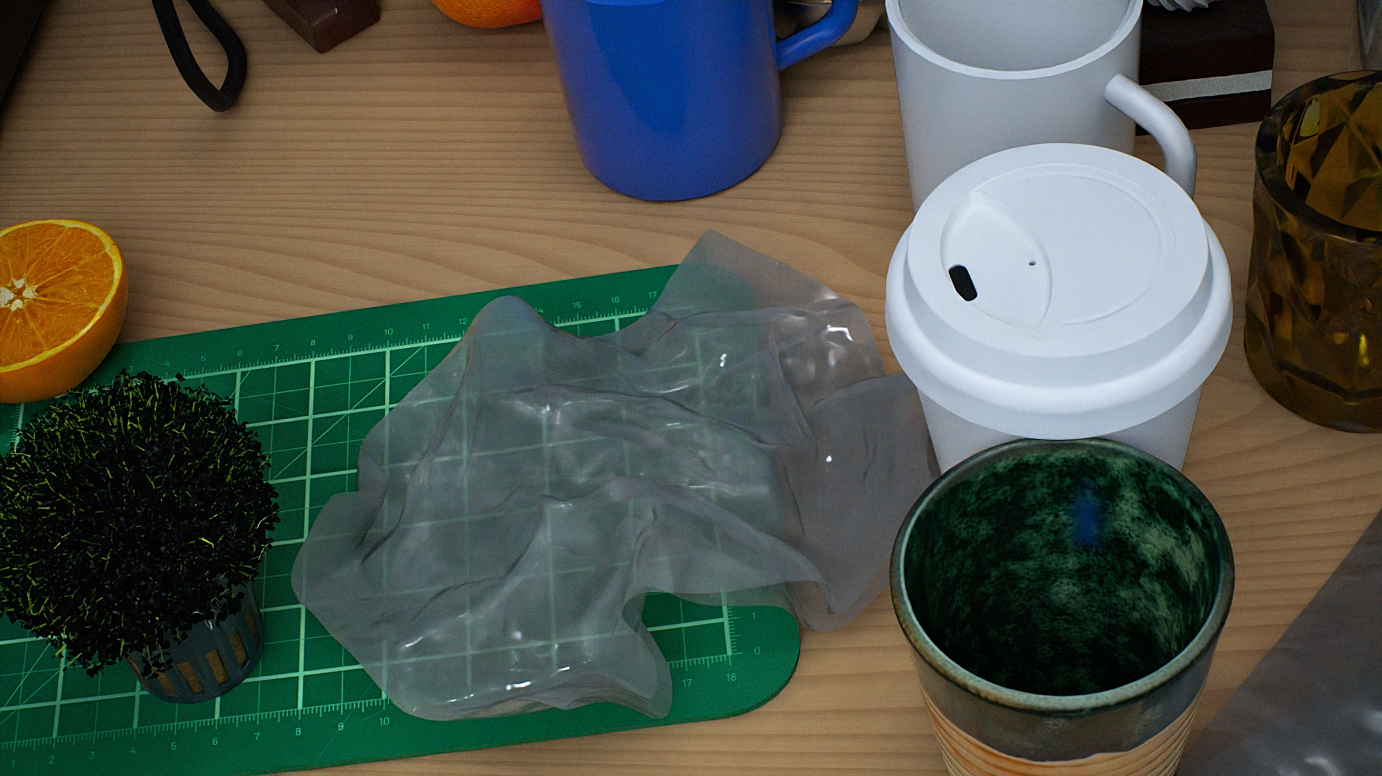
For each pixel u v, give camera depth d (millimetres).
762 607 697
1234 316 752
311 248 827
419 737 682
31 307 775
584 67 779
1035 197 622
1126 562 617
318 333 795
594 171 825
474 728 682
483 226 823
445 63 884
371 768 680
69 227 799
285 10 902
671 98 779
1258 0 789
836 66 855
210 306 814
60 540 630
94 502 650
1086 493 608
